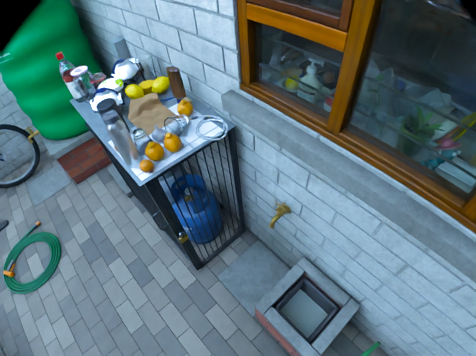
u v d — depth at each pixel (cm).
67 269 173.5
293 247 146.8
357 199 82.5
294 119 83.2
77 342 145.2
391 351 129.7
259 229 169.8
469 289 66.7
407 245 77.1
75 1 174.7
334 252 114.1
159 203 104.9
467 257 55.9
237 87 94.4
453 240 58.2
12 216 202.4
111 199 208.3
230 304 157.6
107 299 161.0
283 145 85.8
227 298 159.8
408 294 90.7
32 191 217.0
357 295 121.8
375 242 88.4
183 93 113.0
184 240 129.8
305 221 117.7
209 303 158.4
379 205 69.3
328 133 75.3
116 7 129.1
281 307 139.4
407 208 64.1
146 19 112.3
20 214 203.2
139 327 150.8
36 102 163.5
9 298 160.3
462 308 72.9
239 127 110.7
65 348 142.9
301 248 138.0
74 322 152.3
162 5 95.9
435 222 61.3
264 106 89.5
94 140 207.4
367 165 71.1
